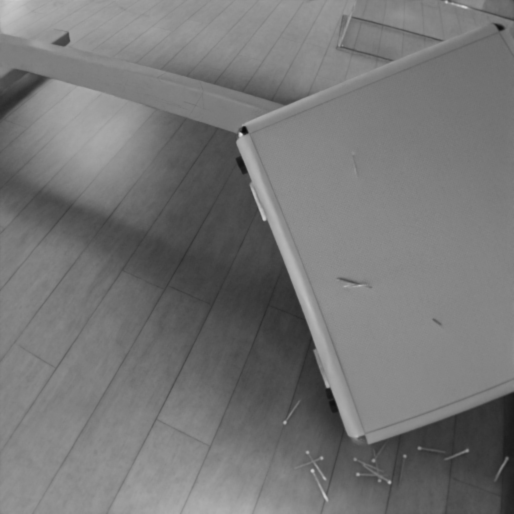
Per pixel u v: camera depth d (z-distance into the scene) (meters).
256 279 0.605
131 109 0.891
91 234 0.658
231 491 0.413
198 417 0.470
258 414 0.472
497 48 0.387
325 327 0.408
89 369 0.508
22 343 0.529
